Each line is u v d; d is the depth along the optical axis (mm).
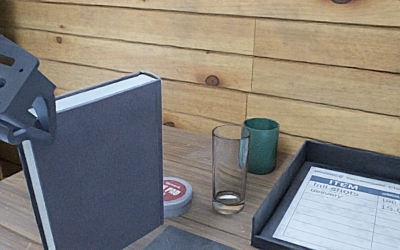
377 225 651
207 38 931
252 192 756
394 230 639
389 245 604
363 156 812
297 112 882
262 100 914
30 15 1194
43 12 1163
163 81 1033
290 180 773
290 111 889
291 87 869
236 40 897
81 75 1172
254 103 926
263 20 852
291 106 884
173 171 829
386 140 808
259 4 844
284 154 914
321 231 634
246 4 858
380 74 774
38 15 1177
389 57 755
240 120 959
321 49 812
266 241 591
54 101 316
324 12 786
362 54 777
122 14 1027
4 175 1559
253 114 937
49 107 313
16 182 777
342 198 727
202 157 893
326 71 821
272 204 671
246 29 877
